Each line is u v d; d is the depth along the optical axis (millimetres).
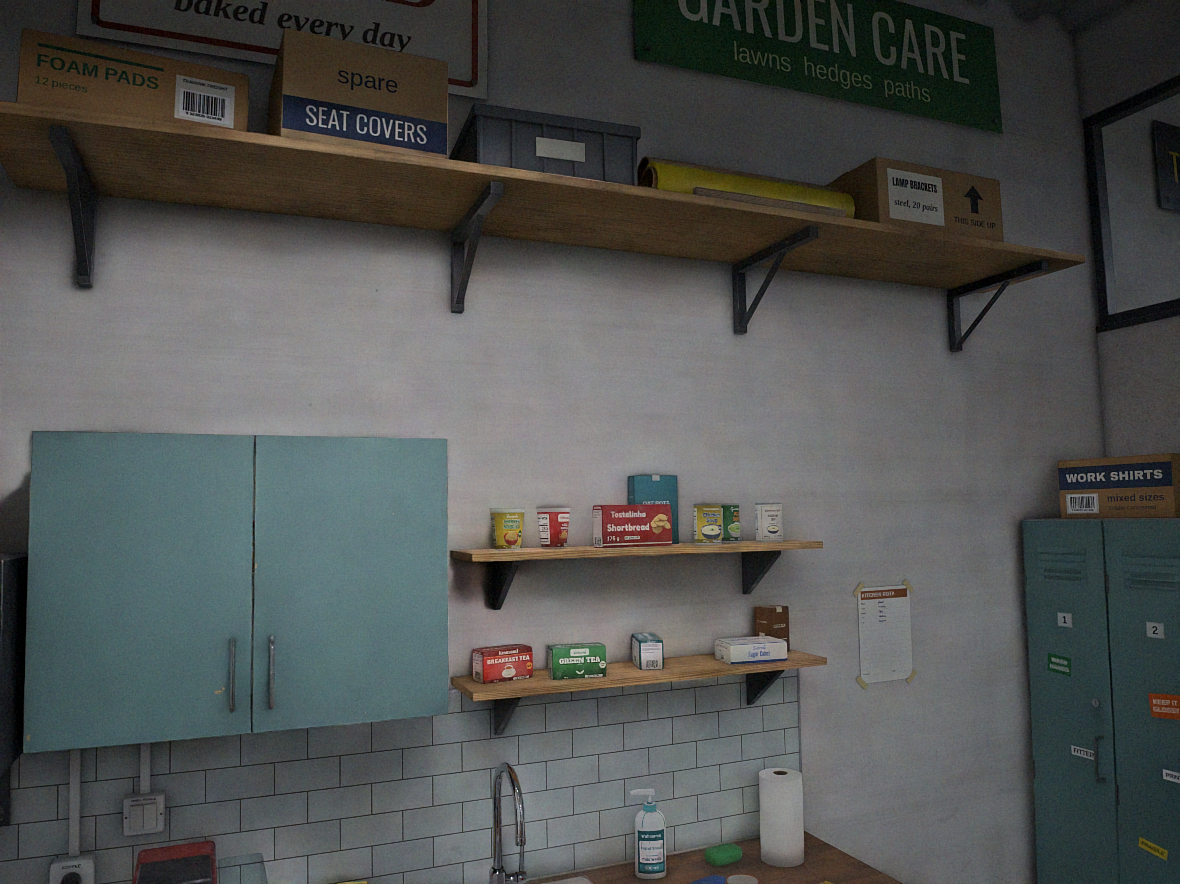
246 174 1841
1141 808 2497
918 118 2956
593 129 2038
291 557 1732
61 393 1883
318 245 2131
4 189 1872
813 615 2603
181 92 1720
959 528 2861
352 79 1829
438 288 2240
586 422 2369
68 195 1921
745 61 2669
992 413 2966
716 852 2262
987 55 3100
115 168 1787
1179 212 3492
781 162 2707
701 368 2526
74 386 1894
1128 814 2534
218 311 2027
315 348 2106
